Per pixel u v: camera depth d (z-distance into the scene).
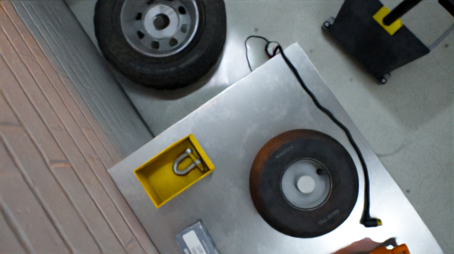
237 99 0.887
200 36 1.627
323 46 1.799
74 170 0.726
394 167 1.753
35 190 0.554
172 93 1.802
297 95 0.884
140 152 0.884
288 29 1.809
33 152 0.620
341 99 1.780
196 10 1.647
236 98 0.887
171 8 1.701
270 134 0.879
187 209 0.872
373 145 1.762
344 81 1.786
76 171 0.732
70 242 0.554
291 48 0.892
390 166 1.754
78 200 0.663
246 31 1.813
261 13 1.817
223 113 0.885
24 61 0.842
